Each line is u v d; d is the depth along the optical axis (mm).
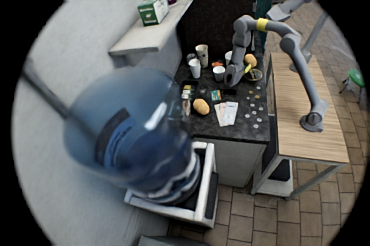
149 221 944
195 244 967
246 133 768
